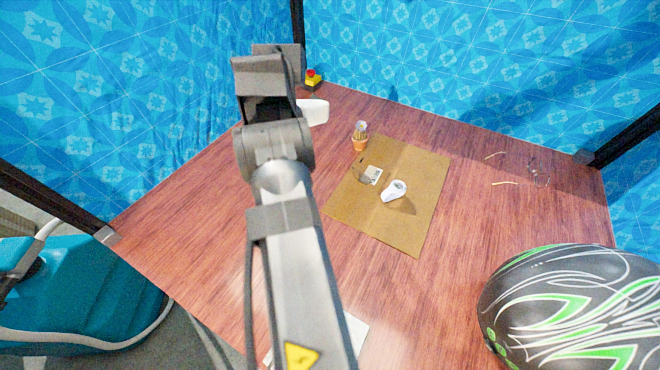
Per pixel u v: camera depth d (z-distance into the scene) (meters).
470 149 0.848
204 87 0.743
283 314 0.137
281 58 0.244
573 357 0.315
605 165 0.772
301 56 0.294
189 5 0.612
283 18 0.922
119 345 1.048
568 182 0.757
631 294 0.309
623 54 0.612
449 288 0.555
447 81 0.867
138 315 1.187
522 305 0.370
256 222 0.168
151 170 0.701
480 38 0.734
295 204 0.176
